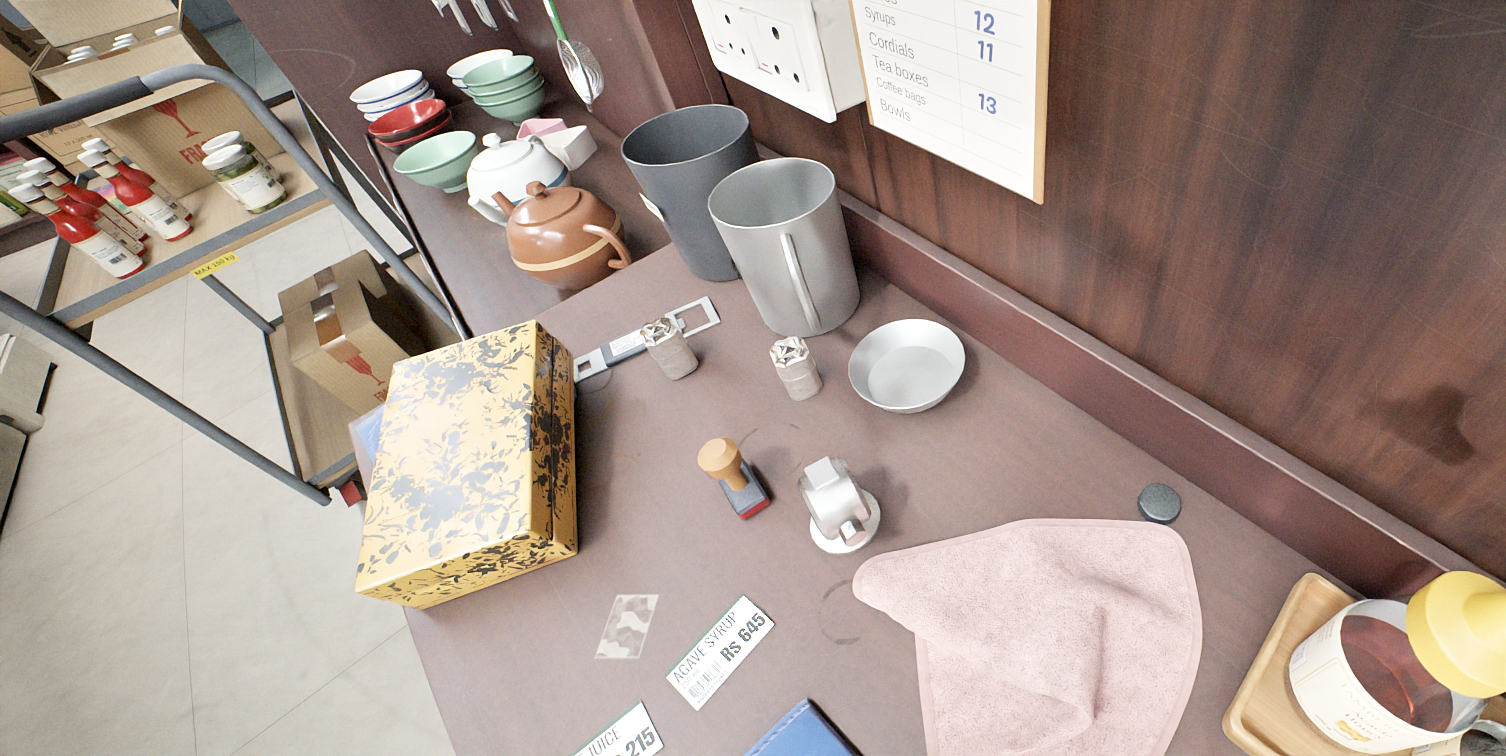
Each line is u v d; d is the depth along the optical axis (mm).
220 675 1035
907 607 345
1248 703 309
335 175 1057
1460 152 202
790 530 387
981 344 502
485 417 372
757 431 441
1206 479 394
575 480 402
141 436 1450
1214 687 319
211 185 1054
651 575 364
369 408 1265
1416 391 268
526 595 353
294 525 1279
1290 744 295
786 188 498
